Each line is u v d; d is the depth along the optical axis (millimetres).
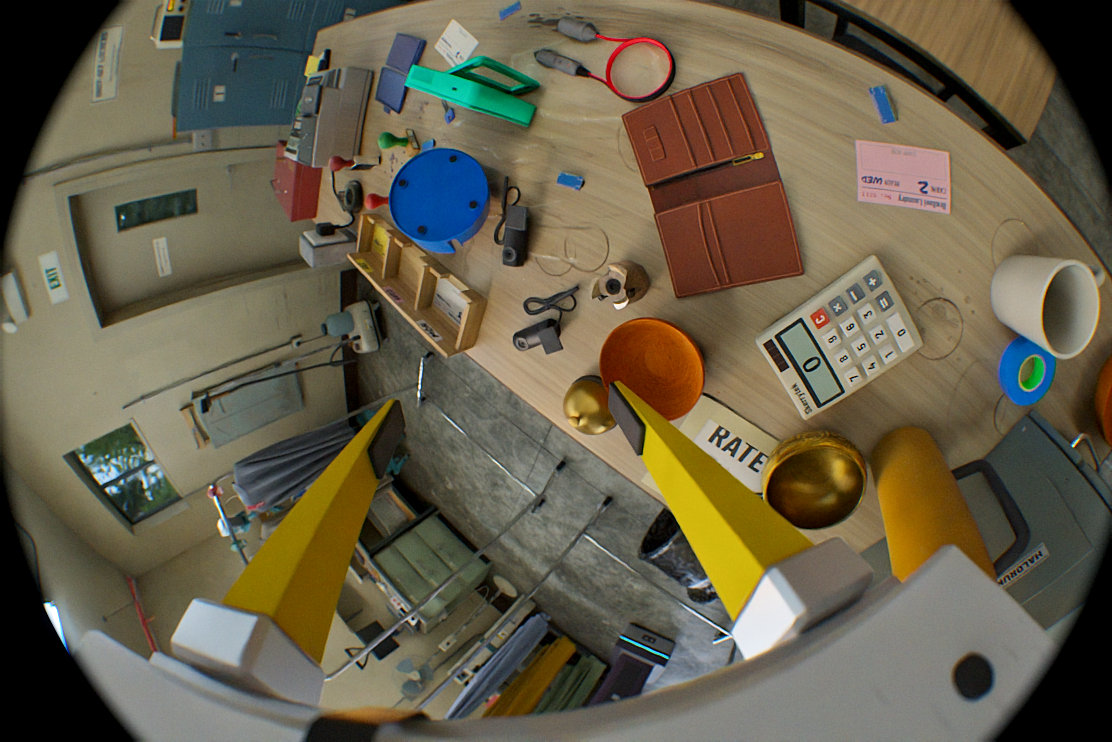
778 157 264
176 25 449
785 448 305
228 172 1358
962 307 199
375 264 647
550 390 523
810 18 625
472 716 2037
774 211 282
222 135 1125
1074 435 115
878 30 196
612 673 1740
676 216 335
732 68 250
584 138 364
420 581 2486
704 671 1912
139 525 1458
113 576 1030
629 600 2043
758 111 256
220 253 1595
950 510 148
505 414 2048
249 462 1205
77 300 712
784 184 271
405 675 2151
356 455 81
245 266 1812
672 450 83
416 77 327
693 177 317
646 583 1892
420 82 323
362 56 524
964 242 181
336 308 2585
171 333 1399
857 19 205
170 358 1448
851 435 303
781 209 278
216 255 1575
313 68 602
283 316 2174
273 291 1998
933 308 219
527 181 426
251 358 2072
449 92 307
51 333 581
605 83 312
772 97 243
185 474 1804
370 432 93
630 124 323
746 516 59
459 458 2538
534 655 2647
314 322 2460
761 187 281
